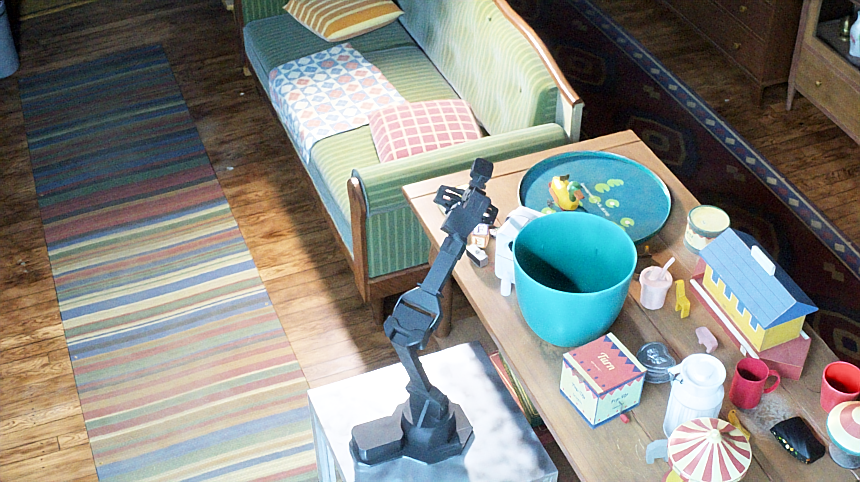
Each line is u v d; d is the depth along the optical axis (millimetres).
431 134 3654
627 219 3016
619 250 2647
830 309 3790
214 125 4756
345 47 4352
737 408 2479
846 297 3836
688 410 2312
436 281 2343
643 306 2754
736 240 2654
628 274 2607
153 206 4314
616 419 2467
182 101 4906
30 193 4406
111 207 4314
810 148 4570
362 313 3835
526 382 2564
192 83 5032
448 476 2532
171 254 4086
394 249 3520
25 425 3434
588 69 5059
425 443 2573
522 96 3636
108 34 5432
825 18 4656
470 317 3528
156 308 3859
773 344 2574
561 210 3051
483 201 2382
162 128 4741
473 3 3863
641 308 2750
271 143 4640
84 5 5698
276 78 4232
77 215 4279
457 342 3443
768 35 4595
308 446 3371
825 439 2394
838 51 4476
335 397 2729
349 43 4377
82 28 5495
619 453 2390
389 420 2599
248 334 3755
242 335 3751
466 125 3706
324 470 2914
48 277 4000
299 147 4038
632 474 2343
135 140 4675
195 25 5468
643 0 5608
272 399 3523
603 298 2471
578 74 5025
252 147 4621
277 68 4270
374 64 4256
